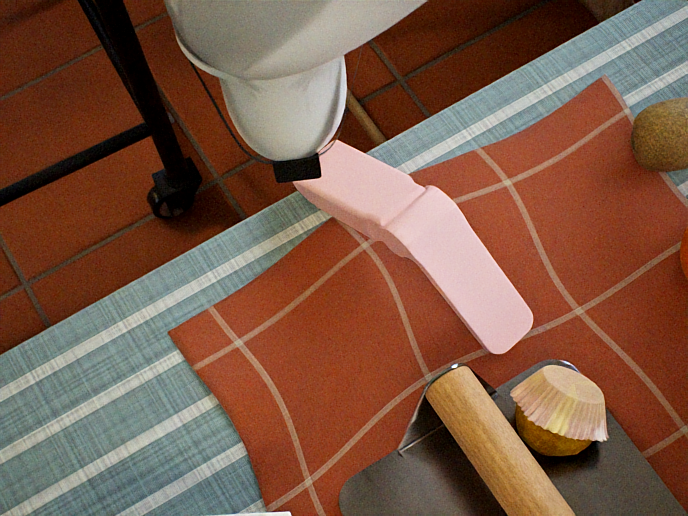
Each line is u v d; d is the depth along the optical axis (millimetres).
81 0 1779
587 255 723
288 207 752
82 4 1777
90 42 1914
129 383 711
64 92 1877
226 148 1814
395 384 698
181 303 730
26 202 1800
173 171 1673
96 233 1769
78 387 712
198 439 693
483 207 742
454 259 678
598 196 739
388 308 718
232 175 1794
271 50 401
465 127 767
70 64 1901
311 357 708
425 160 759
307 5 389
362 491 669
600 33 789
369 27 405
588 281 716
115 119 1850
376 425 688
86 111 1860
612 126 758
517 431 676
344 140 1805
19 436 702
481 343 690
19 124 1859
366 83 1844
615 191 740
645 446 672
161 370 713
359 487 670
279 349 712
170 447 692
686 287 709
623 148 751
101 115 1855
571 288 715
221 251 743
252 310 723
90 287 1733
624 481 660
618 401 684
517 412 652
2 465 695
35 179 1560
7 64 1907
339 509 670
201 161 1808
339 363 705
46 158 1829
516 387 654
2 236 1779
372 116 1819
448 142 763
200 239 1753
